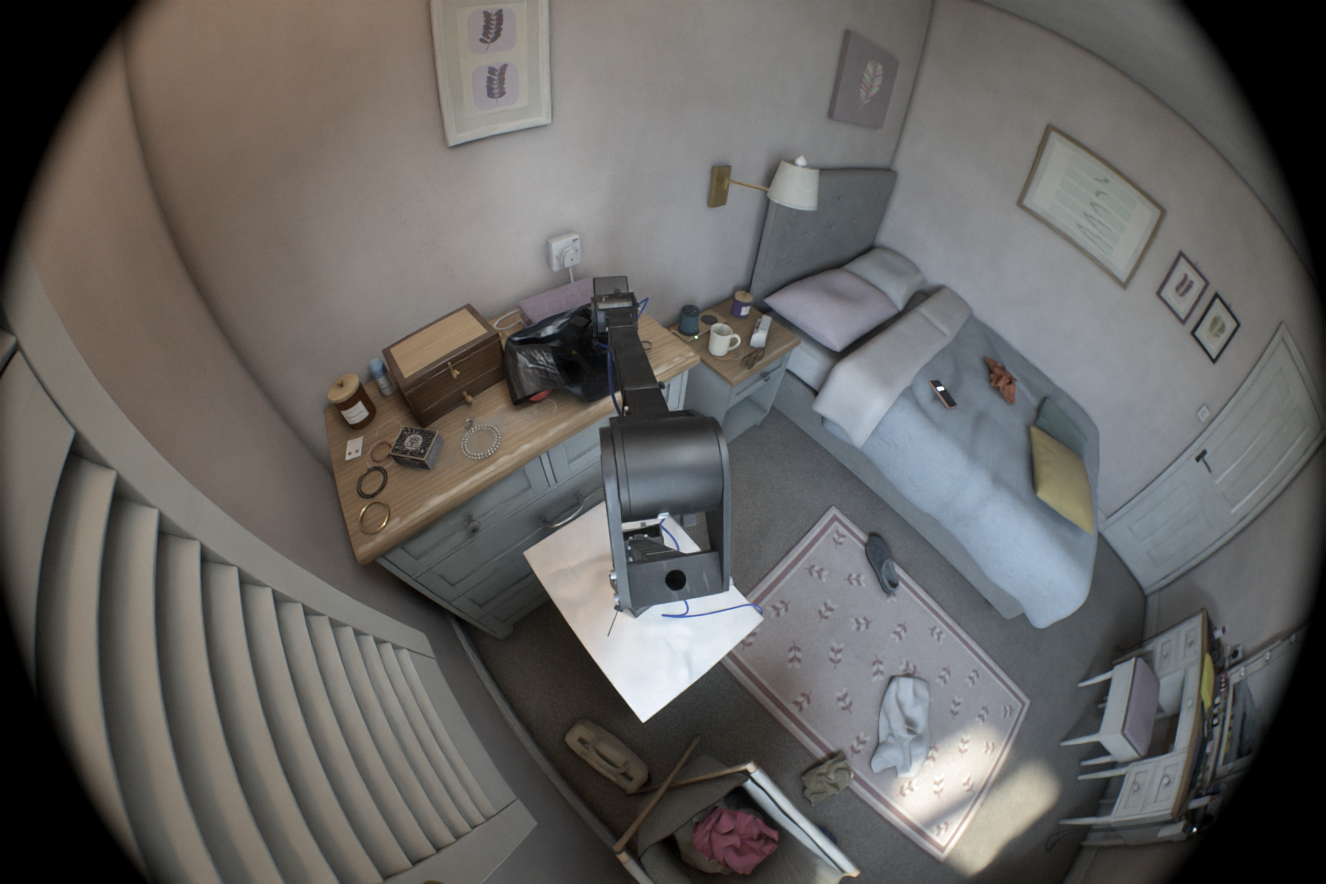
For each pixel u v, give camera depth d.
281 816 0.072
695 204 1.203
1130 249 0.912
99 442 0.056
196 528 0.130
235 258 0.417
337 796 0.127
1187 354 0.780
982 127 1.300
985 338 1.754
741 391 1.517
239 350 0.518
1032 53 0.763
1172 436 0.989
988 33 0.878
